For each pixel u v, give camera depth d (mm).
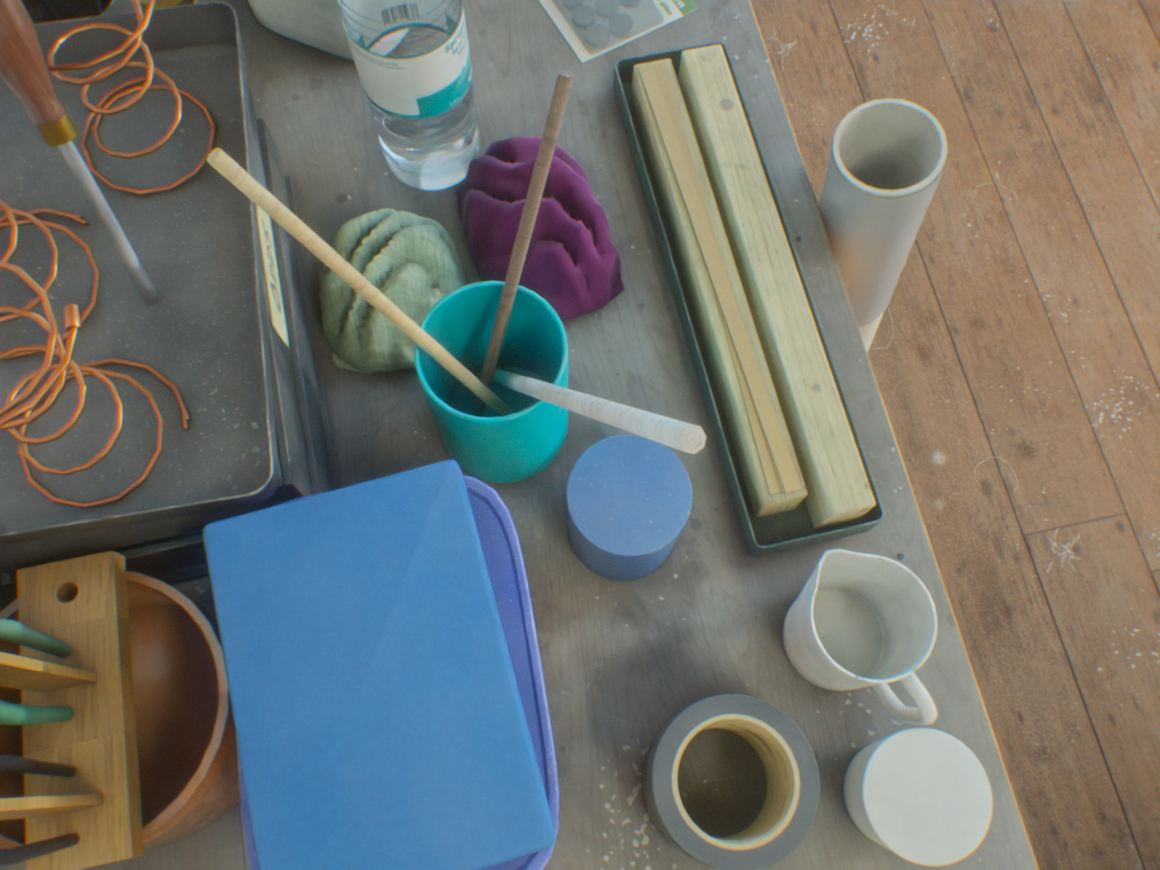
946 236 1860
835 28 2012
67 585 634
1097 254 1853
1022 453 1722
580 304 816
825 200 863
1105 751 1563
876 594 740
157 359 639
